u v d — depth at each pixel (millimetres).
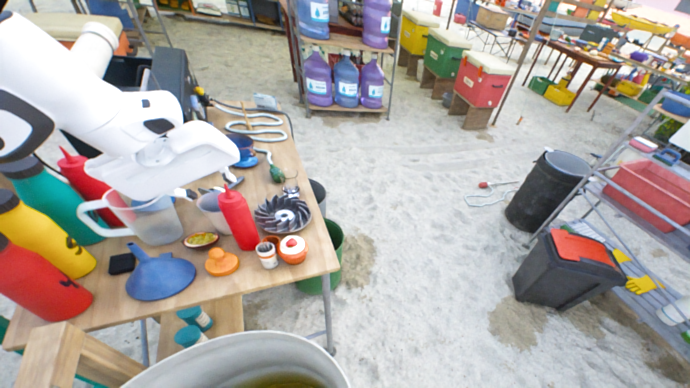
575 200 2783
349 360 1287
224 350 627
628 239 2478
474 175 2745
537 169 1990
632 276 1787
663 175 1677
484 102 3238
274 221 742
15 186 524
